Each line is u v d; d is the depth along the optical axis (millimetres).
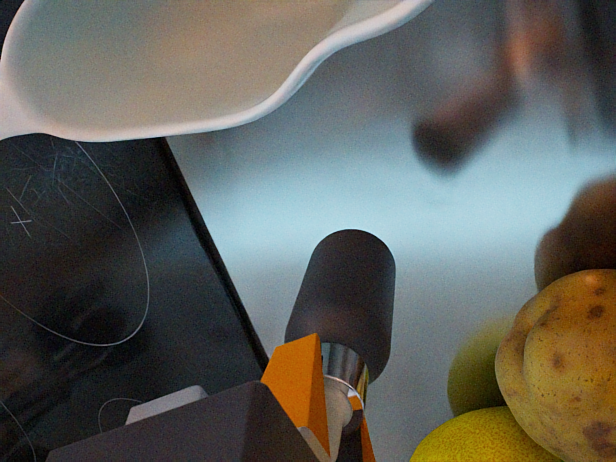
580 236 233
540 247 244
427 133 240
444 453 267
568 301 201
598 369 185
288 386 140
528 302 229
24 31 199
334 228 289
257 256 324
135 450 84
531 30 202
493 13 205
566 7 194
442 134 237
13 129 207
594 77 201
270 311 343
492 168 235
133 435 86
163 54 237
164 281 367
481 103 223
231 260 336
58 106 212
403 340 307
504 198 240
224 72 233
